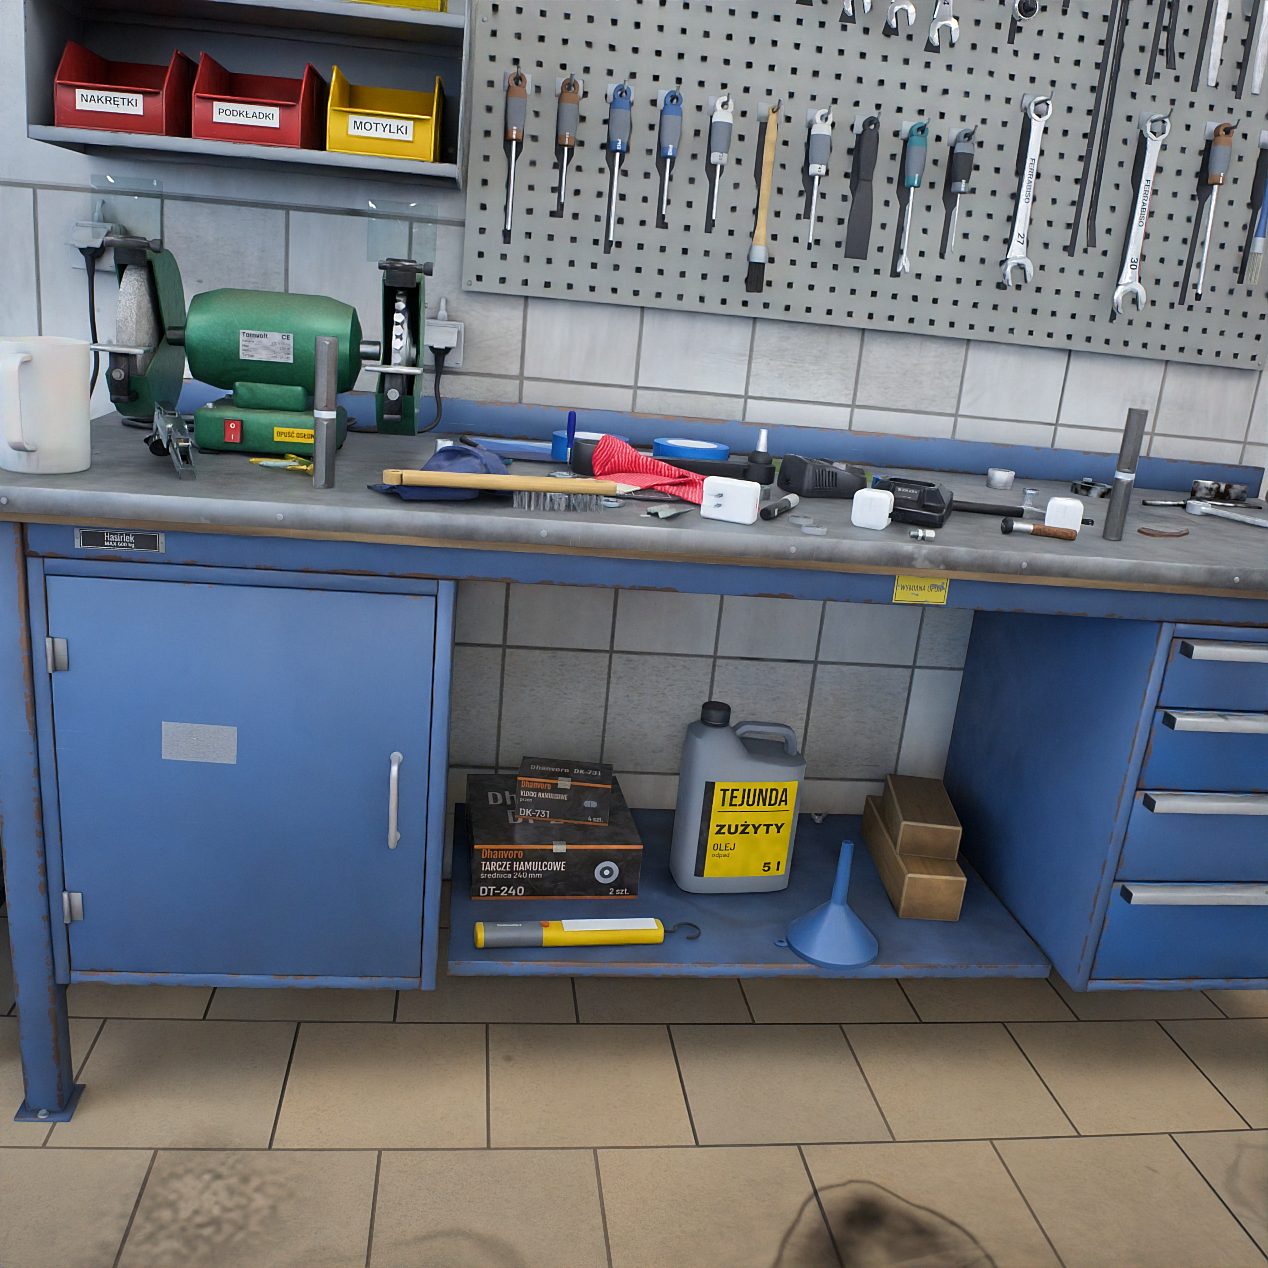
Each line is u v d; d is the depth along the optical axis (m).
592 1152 1.576
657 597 2.132
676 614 2.146
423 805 1.468
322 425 1.365
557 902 1.777
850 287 1.985
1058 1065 1.855
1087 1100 1.775
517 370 1.977
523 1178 1.516
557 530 1.335
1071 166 1.968
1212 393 2.148
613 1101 1.680
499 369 1.973
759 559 1.378
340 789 1.447
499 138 1.843
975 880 1.973
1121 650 1.617
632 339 1.986
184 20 1.737
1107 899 1.646
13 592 1.318
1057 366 2.094
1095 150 1.965
